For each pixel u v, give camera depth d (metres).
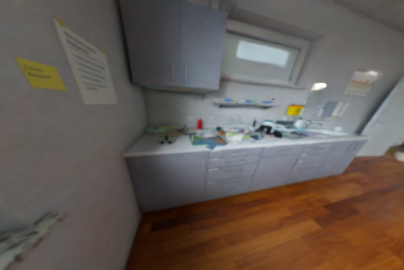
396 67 1.695
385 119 1.873
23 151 0.211
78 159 0.327
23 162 0.211
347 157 1.302
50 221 0.227
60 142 0.278
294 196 1.133
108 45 0.485
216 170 0.833
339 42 1.270
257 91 1.265
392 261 0.669
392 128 1.989
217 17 0.647
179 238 0.739
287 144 0.886
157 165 0.682
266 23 1.062
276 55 1.296
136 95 0.806
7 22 0.195
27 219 0.215
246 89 1.221
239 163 0.865
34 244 0.197
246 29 1.074
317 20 1.106
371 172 1.644
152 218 0.859
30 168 0.221
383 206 1.058
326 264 0.644
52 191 0.258
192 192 0.867
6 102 0.192
